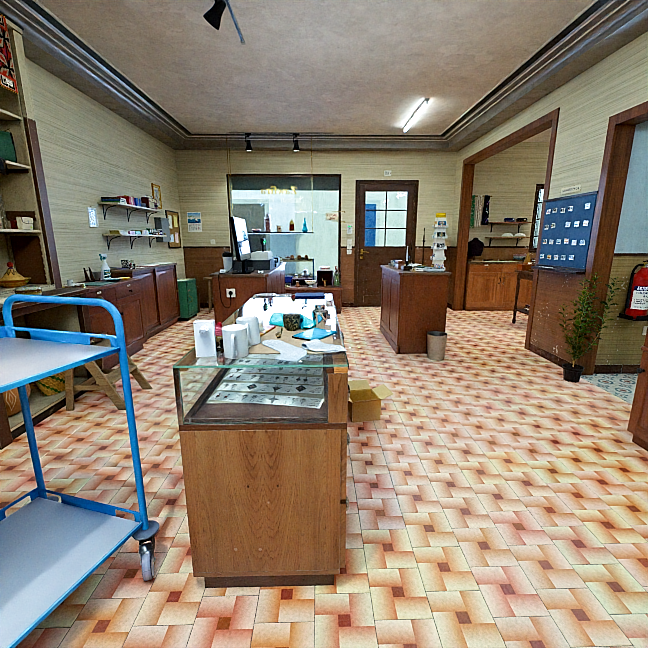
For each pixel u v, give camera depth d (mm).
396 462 2138
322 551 1318
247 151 6396
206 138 6069
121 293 3801
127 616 1264
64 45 3173
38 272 2973
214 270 6839
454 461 2147
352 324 5619
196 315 6256
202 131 5846
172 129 5542
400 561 1480
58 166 3513
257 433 1208
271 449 1222
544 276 4000
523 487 1922
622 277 3344
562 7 2726
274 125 5540
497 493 1876
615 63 3032
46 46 3053
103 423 2593
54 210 3456
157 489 1907
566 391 3138
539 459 2167
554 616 1264
